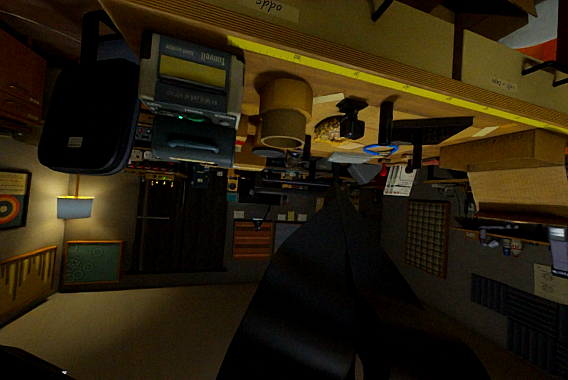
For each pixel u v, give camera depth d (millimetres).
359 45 294
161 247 2560
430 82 315
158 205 2587
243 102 418
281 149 510
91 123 707
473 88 341
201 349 1645
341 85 328
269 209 2960
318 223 63
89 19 726
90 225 2416
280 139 408
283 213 3075
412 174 939
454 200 2435
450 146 598
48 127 759
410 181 947
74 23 1289
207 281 2774
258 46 254
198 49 251
